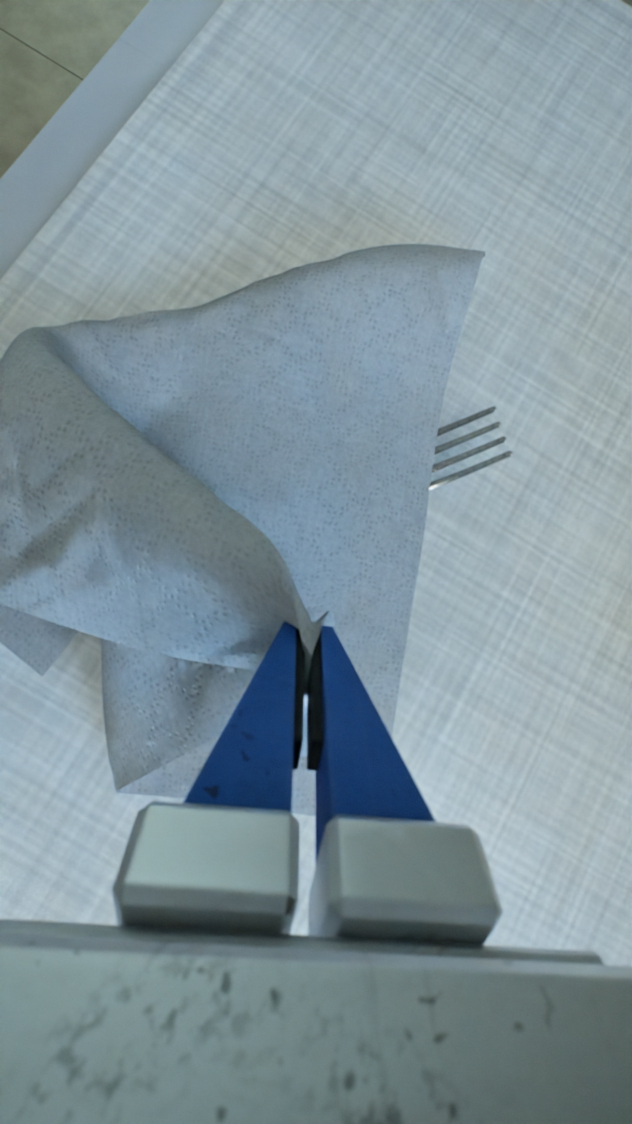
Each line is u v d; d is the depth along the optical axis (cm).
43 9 102.1
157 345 18.5
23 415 13.8
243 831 5.8
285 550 18.4
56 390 13.7
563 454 21.0
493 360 21.2
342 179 21.7
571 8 24.2
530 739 19.2
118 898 5.1
